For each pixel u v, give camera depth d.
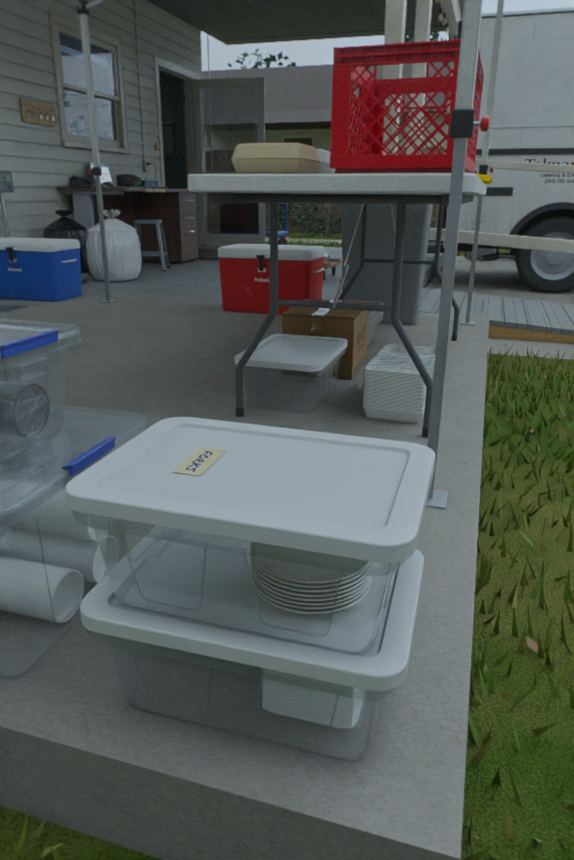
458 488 1.586
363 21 7.450
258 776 0.796
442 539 1.350
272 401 2.245
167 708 0.901
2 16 4.851
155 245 6.664
